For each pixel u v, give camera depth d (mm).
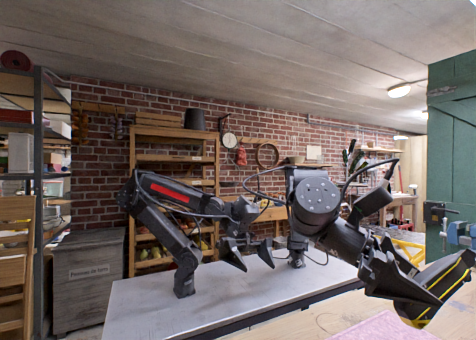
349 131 3767
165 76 2033
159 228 639
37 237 1430
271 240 589
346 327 501
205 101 2590
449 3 1121
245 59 1710
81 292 1633
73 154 2021
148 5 1156
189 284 641
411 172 4133
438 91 1306
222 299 627
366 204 311
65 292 1590
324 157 3500
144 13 1215
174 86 2278
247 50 1581
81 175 2049
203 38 1442
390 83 2156
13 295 1354
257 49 1567
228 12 1204
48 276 1764
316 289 684
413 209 3635
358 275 264
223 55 1654
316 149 3392
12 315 1427
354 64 1777
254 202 567
